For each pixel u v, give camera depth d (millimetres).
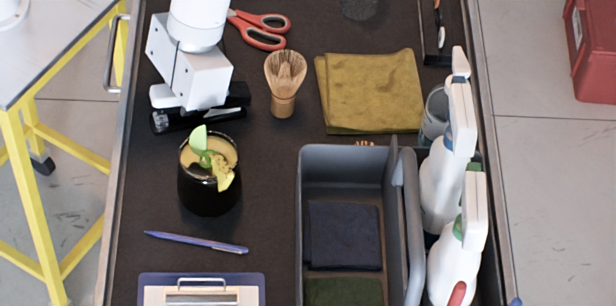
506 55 2900
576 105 2811
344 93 1563
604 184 2664
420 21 1654
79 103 2710
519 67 2877
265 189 1468
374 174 1458
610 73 2700
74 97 2720
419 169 1449
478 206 1158
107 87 1649
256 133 1523
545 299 2458
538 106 2801
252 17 1640
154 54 1461
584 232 2575
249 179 1476
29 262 2200
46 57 1745
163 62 1441
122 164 1478
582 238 2564
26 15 1798
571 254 2535
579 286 2484
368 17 1671
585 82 2743
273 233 1427
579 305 2454
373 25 1662
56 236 2475
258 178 1478
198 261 1394
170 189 1458
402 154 1254
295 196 1440
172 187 1460
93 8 1816
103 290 1339
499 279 1297
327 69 1588
